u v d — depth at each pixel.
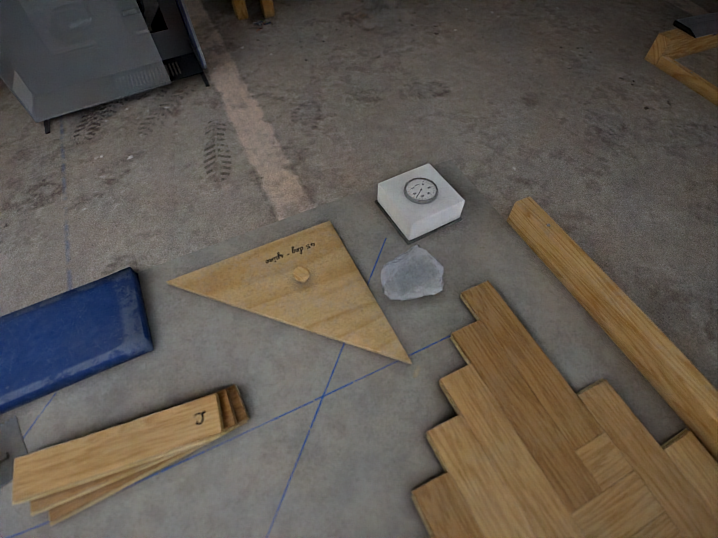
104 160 1.082
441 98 1.209
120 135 1.143
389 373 0.727
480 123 1.137
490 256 0.869
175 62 1.367
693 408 0.635
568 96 1.206
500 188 0.989
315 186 1.005
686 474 0.604
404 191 0.883
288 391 0.712
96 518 0.602
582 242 0.889
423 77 1.277
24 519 0.599
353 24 1.493
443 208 0.861
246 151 1.088
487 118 1.150
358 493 0.618
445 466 0.629
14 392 0.687
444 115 1.161
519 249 0.878
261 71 1.318
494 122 1.138
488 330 0.755
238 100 1.226
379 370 0.730
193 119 1.177
